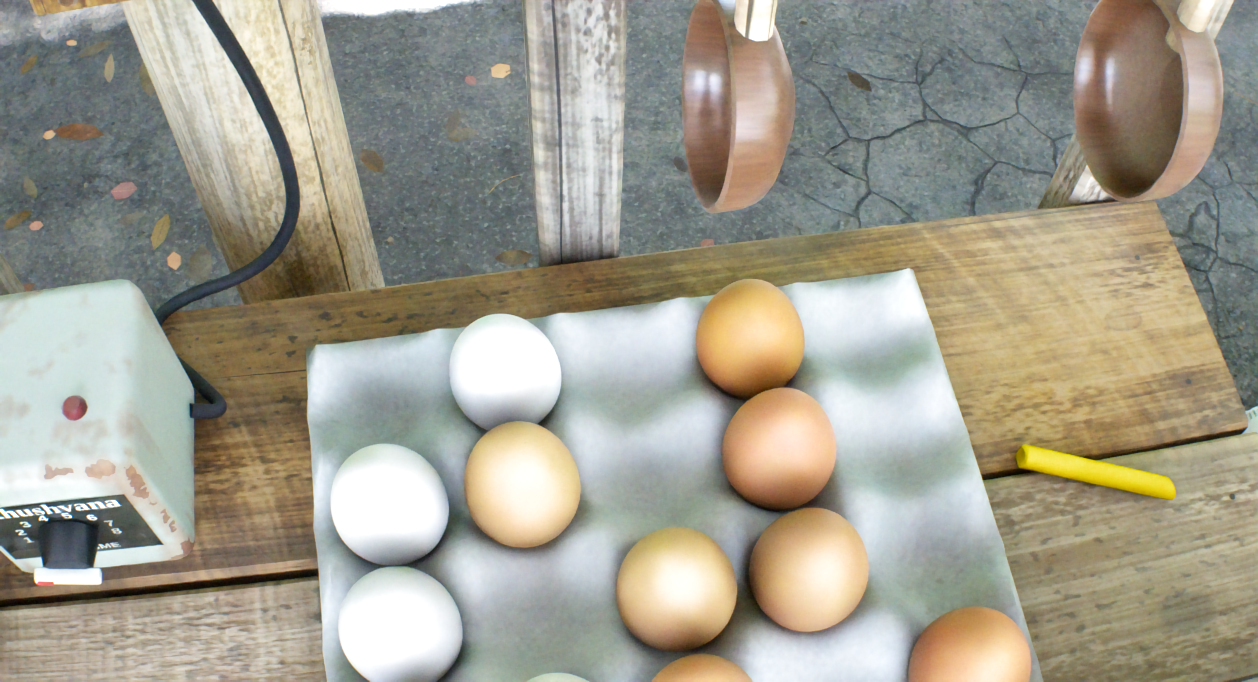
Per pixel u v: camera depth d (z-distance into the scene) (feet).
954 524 1.538
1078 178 1.862
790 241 1.825
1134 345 1.748
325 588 1.446
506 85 5.440
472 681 1.380
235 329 1.724
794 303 1.663
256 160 1.786
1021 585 1.557
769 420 1.454
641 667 1.402
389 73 5.465
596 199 1.700
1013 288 1.794
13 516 1.332
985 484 1.631
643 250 5.002
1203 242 5.112
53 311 1.379
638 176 5.195
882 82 5.513
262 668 1.476
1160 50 1.382
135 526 1.399
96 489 1.308
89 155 5.200
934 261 1.814
